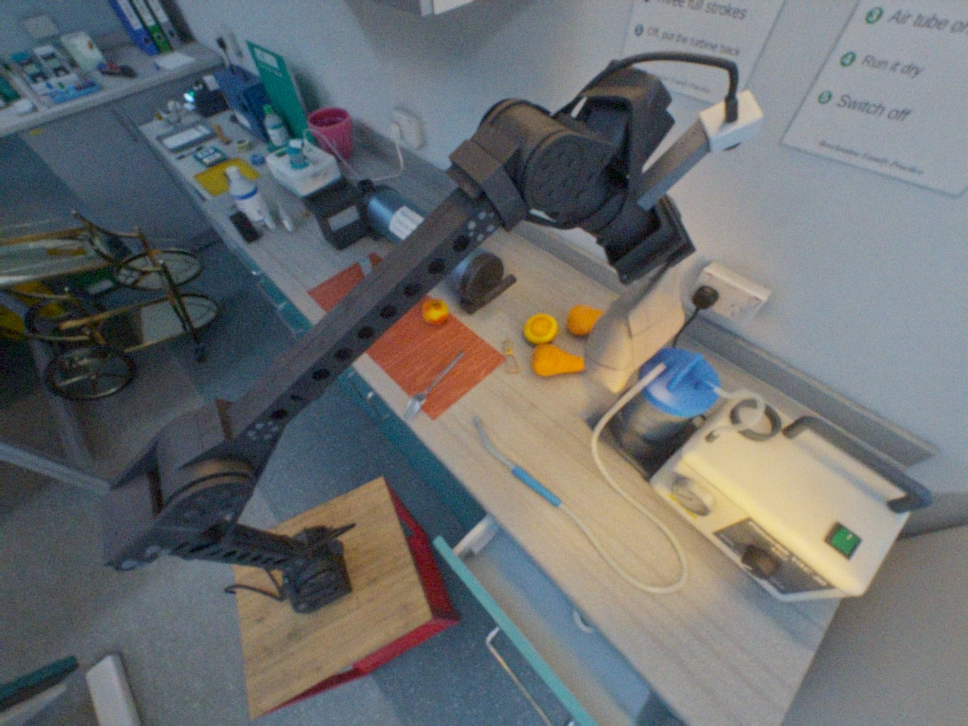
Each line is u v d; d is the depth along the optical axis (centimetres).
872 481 51.6
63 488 169.1
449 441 76.0
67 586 147.3
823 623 57.0
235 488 34.2
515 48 77.8
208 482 32.3
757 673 54.3
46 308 232.6
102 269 227.8
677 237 36.5
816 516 49.5
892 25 42.8
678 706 52.8
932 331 56.1
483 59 85.0
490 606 63.3
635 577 61.5
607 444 72.9
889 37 43.4
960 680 50.3
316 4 117.2
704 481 54.9
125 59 206.9
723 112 31.0
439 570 143.8
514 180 29.2
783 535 49.2
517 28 75.0
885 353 62.1
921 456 65.6
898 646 61.3
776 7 48.4
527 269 101.7
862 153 50.5
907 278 54.7
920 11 41.0
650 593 60.2
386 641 72.3
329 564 64.7
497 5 75.2
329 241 110.6
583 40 67.5
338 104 143.3
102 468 173.4
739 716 51.9
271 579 78.7
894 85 45.2
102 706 122.8
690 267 78.2
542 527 66.3
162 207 224.9
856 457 49.0
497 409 79.3
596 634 70.0
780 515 49.8
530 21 72.4
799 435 55.6
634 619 58.5
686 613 58.5
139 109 194.9
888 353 61.8
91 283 228.8
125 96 188.9
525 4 71.2
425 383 83.6
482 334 90.4
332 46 124.1
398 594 76.5
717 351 83.3
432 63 96.8
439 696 123.8
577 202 32.6
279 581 78.9
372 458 169.5
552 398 80.1
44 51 179.1
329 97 145.2
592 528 65.8
